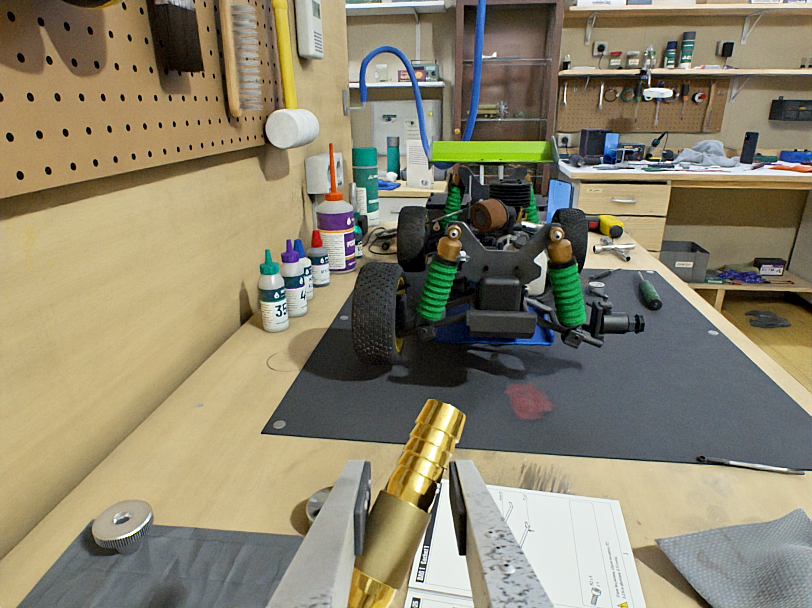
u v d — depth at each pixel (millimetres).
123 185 478
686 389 542
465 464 154
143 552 350
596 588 319
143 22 461
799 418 488
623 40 2750
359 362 609
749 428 475
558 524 369
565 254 465
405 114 3032
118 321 479
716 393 533
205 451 457
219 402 533
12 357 365
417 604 312
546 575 329
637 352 624
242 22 583
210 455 451
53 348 402
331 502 128
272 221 849
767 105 2771
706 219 3036
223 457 449
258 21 708
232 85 605
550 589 319
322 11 1075
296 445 464
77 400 430
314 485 415
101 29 409
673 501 392
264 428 486
